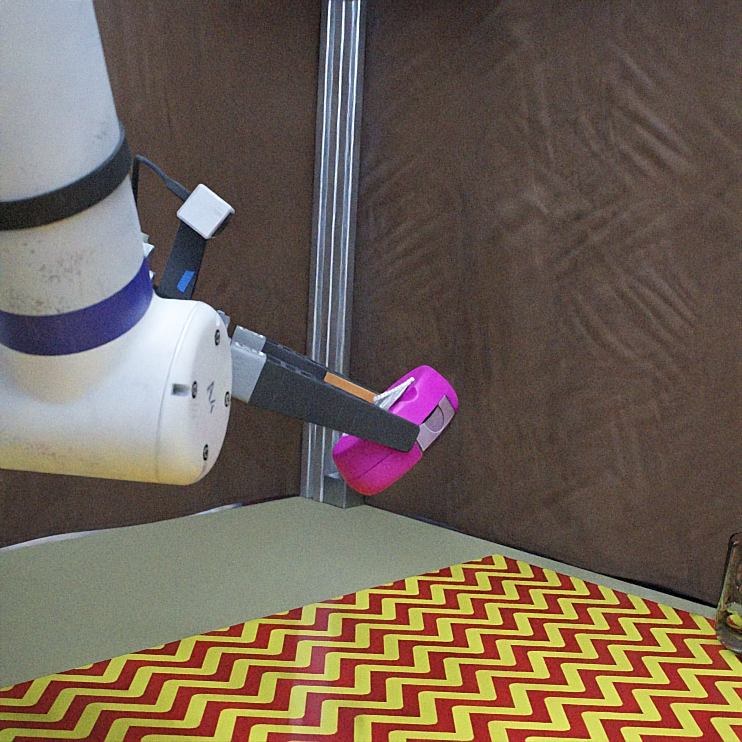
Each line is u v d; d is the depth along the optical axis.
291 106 1.484
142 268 0.618
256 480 1.529
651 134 1.230
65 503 1.337
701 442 1.219
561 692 0.972
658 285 1.239
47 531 1.326
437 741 0.872
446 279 1.438
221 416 0.689
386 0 1.466
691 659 1.058
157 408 0.620
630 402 1.266
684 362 1.229
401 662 1.017
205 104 1.385
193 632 1.065
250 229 1.466
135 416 0.623
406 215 1.466
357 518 1.469
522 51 1.330
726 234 1.183
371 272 1.513
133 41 1.307
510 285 1.361
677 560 1.251
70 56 0.522
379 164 1.491
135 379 0.622
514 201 1.350
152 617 1.096
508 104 1.347
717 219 1.190
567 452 1.324
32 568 1.217
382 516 1.484
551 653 1.055
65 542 1.310
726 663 1.053
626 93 1.244
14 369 0.624
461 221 1.413
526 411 1.362
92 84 0.541
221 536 1.363
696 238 1.209
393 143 1.471
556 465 1.338
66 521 1.341
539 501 1.359
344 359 1.530
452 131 1.415
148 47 1.319
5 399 0.633
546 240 1.329
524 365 1.359
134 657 0.998
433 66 1.426
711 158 1.191
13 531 1.288
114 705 0.905
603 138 1.268
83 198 0.557
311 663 1.005
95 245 0.577
